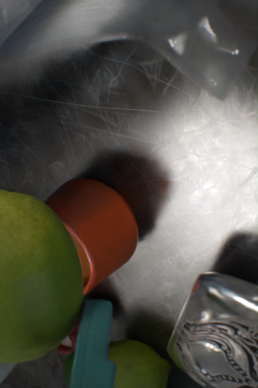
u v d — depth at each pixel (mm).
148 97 311
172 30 285
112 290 397
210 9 270
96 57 316
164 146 320
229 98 286
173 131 312
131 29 297
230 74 280
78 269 200
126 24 297
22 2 290
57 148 363
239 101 284
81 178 340
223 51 276
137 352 377
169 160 322
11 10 290
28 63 344
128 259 344
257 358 296
